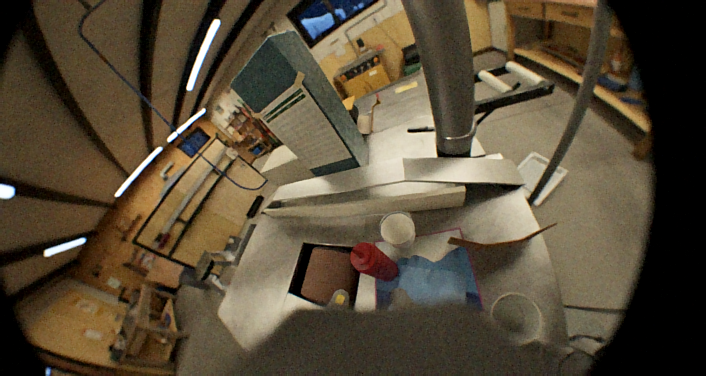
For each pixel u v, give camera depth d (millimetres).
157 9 621
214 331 1470
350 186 432
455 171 308
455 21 153
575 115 150
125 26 580
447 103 260
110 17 433
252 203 3104
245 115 4367
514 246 194
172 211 1927
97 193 1589
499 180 255
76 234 1338
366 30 2143
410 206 368
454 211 318
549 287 117
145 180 3171
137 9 558
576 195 424
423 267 288
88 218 1588
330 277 394
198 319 1791
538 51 859
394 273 293
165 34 990
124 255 2397
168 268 2821
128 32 639
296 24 2318
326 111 428
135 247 2652
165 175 3499
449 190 293
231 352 1153
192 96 2886
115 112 1114
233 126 4941
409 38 2037
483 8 1267
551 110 724
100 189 1633
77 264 1452
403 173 350
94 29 392
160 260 2734
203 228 2247
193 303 2157
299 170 711
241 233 2704
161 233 1668
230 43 2082
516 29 1019
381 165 410
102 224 2158
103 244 2077
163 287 2713
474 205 293
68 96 433
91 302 1246
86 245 1765
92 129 810
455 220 305
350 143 520
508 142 924
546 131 712
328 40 2424
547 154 655
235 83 401
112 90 889
